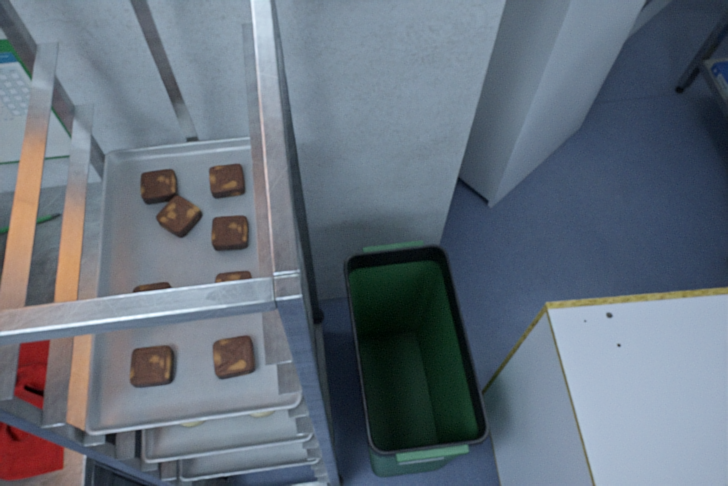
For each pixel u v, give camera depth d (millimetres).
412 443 2007
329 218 1733
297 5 1070
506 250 2342
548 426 1361
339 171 1531
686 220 2391
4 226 1385
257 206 789
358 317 2015
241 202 1121
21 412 756
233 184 1107
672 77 2735
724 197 2437
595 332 1269
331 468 1459
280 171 597
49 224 1385
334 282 2132
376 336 2179
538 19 1657
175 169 1158
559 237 2365
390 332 2175
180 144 1162
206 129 1328
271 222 570
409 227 1841
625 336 1264
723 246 2336
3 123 1223
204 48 1129
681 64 2770
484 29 1175
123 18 1050
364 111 1340
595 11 1727
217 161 1165
